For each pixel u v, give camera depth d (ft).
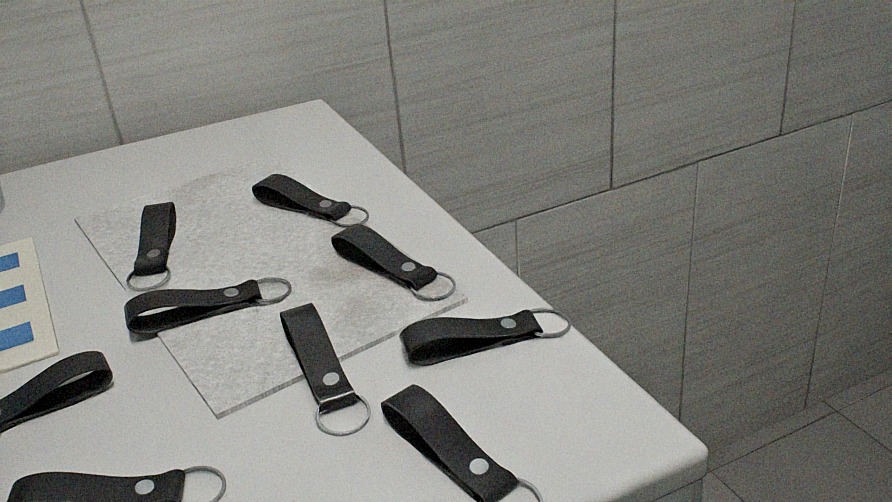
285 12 2.952
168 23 2.804
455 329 1.650
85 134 2.839
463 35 3.280
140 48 2.800
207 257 2.055
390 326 1.748
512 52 3.405
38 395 1.602
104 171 2.575
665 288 4.386
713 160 4.146
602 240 4.055
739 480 4.984
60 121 2.788
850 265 4.987
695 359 4.736
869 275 5.115
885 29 4.279
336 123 2.755
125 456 1.507
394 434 1.494
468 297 1.837
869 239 4.962
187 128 2.975
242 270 1.989
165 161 2.603
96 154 2.694
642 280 4.289
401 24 3.152
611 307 4.276
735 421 5.150
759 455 5.136
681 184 4.121
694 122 3.985
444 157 3.475
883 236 5.012
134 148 2.710
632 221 4.086
